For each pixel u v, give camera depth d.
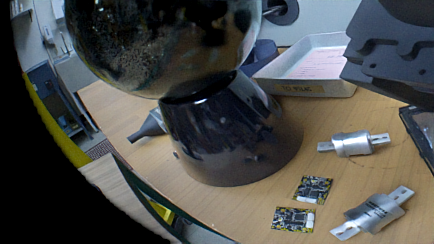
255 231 0.084
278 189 0.140
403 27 0.087
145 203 0.102
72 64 1.024
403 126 0.215
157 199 0.184
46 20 0.993
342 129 0.228
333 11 0.522
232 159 0.148
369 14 0.102
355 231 0.082
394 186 0.135
